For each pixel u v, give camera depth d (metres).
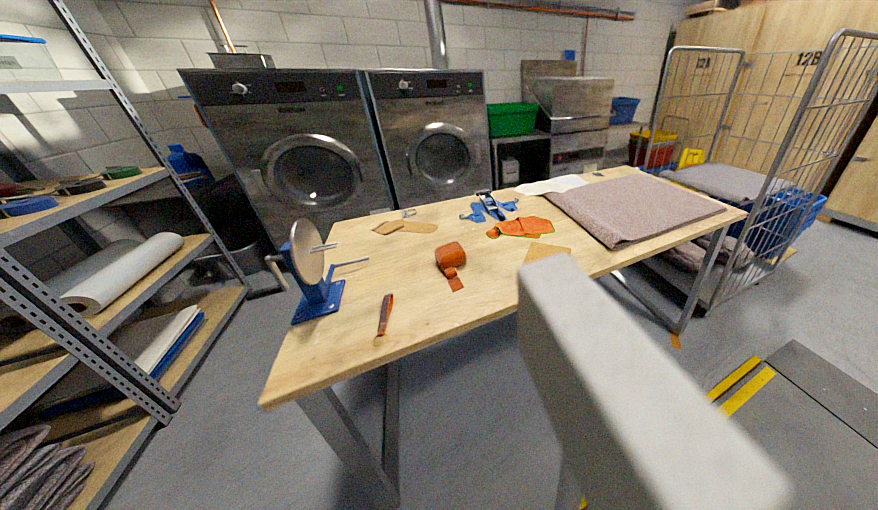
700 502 0.158
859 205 2.397
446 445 1.064
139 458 1.034
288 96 1.575
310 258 0.616
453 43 2.623
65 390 1.077
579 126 2.786
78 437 1.021
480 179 2.380
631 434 0.189
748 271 1.757
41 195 0.995
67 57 1.465
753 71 2.921
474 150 2.196
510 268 0.801
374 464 0.763
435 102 1.951
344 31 2.230
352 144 1.826
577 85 2.571
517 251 0.878
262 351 1.434
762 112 2.917
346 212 1.991
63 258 1.284
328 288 0.715
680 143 3.773
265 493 0.945
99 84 1.143
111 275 1.097
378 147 1.938
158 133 1.906
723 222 1.042
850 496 0.899
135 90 1.804
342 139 1.788
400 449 1.053
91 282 1.045
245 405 1.199
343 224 1.046
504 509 0.906
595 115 2.738
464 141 2.127
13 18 1.284
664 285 1.859
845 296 1.756
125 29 1.749
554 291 0.314
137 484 0.968
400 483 0.965
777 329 1.533
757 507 0.157
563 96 2.553
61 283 1.055
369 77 1.712
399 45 2.436
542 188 1.349
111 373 0.983
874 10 2.127
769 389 1.204
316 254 0.652
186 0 1.809
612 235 0.890
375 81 1.734
